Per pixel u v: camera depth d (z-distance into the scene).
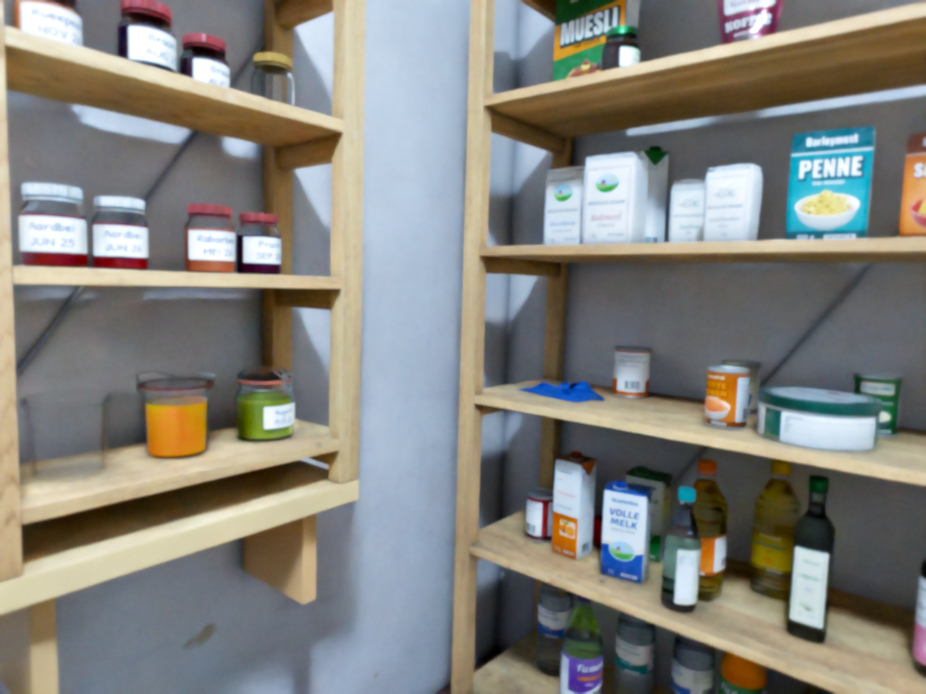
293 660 1.347
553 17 1.600
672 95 1.274
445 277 1.628
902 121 1.229
